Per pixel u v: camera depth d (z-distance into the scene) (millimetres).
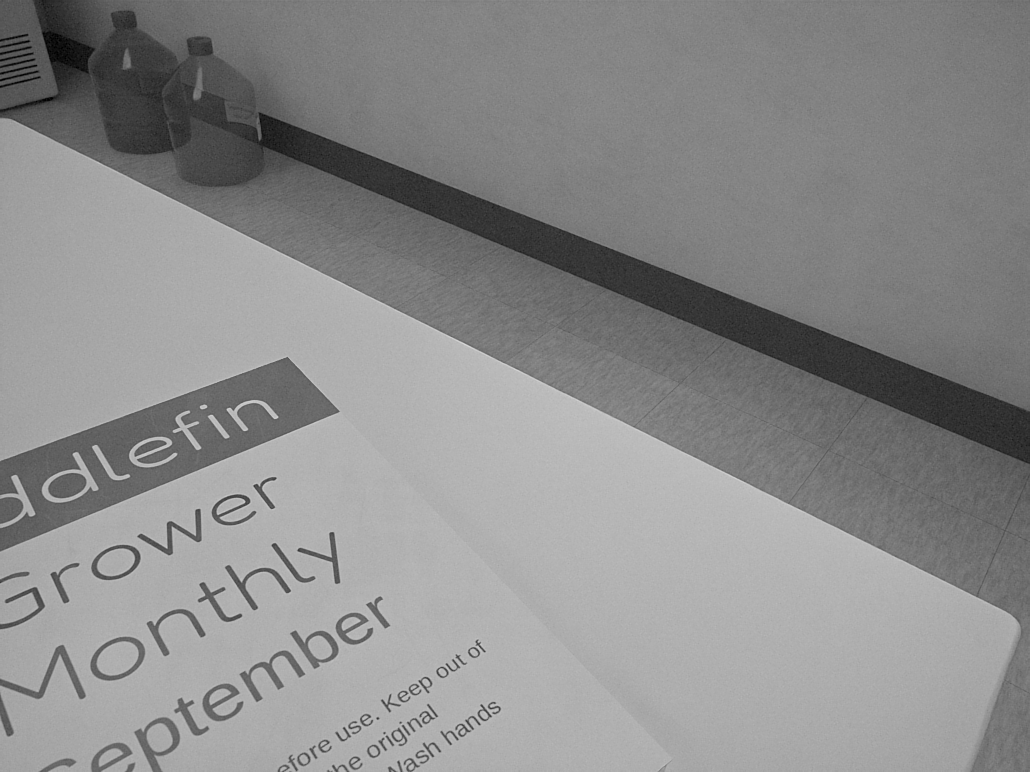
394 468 385
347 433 402
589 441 424
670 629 337
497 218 2084
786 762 296
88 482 370
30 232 564
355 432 403
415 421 430
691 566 363
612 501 392
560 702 297
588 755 282
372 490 374
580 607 344
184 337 478
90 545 343
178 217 589
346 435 401
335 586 332
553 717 292
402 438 419
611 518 383
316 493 371
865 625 343
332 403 438
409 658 308
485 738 285
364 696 295
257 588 329
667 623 339
